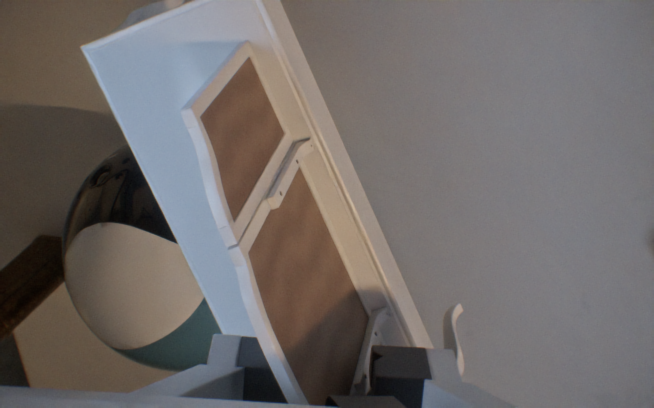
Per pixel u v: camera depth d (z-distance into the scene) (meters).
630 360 0.491
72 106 0.543
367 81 0.474
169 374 0.607
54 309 0.618
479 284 0.502
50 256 0.574
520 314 0.501
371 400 0.177
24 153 0.570
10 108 0.559
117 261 0.455
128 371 0.619
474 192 0.480
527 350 0.509
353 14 0.462
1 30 0.538
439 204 0.490
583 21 0.427
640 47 0.423
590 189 0.459
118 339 0.470
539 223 0.475
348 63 0.474
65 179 0.568
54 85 0.541
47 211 0.584
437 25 0.450
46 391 0.175
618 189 0.454
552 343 0.502
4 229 0.602
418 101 0.470
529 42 0.439
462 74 0.456
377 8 0.457
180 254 0.450
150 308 0.455
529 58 0.442
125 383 0.624
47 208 0.583
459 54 0.452
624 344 0.488
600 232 0.466
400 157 0.486
